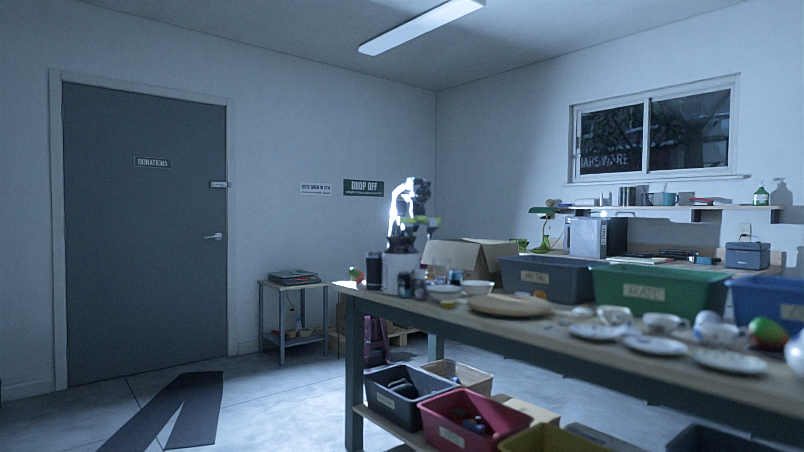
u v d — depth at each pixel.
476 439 1.612
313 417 2.584
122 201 3.130
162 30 3.251
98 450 2.201
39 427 2.437
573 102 3.768
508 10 3.014
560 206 3.734
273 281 3.690
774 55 2.742
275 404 2.753
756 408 0.965
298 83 3.957
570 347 1.236
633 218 3.406
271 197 3.833
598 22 3.190
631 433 2.429
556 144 3.897
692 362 1.075
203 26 3.321
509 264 1.920
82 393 2.892
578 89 3.731
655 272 1.714
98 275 3.055
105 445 2.250
